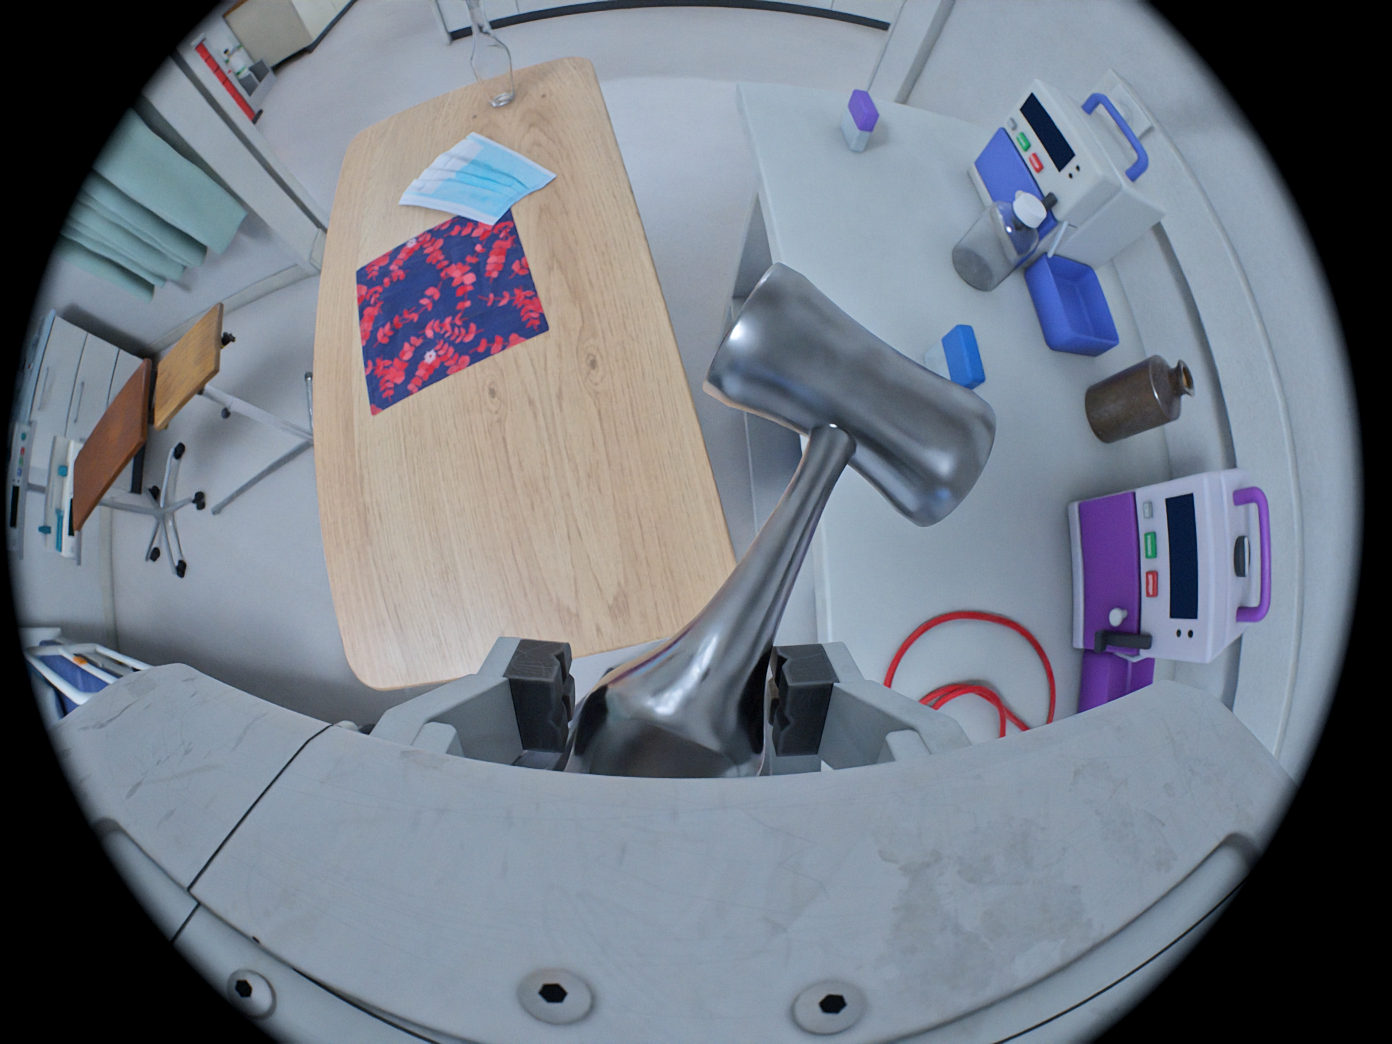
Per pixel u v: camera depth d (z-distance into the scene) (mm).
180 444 1229
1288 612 185
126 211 418
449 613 428
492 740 81
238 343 1322
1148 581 284
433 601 428
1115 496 336
